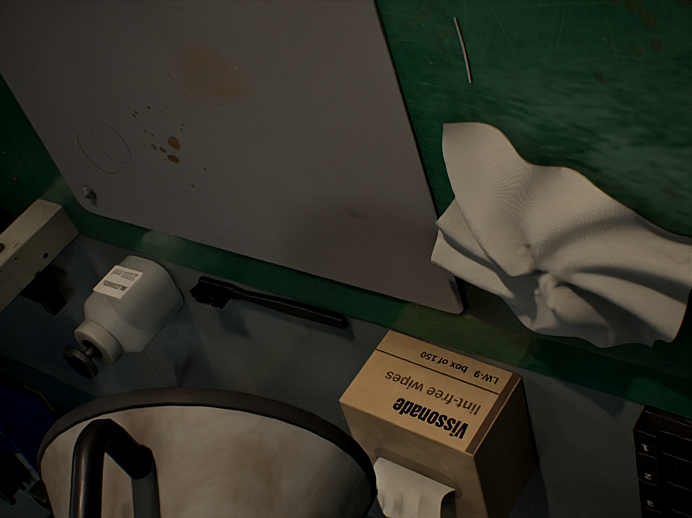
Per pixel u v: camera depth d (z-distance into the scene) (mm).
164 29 661
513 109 537
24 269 950
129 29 684
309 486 454
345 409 747
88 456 394
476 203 562
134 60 708
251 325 919
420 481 748
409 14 531
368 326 796
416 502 739
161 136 762
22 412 1533
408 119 587
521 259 567
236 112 682
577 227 530
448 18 517
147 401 442
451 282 680
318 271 771
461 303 691
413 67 557
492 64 522
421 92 568
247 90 657
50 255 971
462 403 714
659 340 604
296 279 807
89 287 1085
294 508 449
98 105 783
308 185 695
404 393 733
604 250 532
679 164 499
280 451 447
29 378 1489
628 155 514
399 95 576
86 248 1012
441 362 744
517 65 513
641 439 651
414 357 754
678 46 451
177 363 1097
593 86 495
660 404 648
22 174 970
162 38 670
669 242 522
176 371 1116
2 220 1058
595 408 696
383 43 553
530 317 615
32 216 970
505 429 721
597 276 548
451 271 635
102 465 398
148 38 679
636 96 484
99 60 735
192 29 644
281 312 866
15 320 1325
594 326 583
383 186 646
